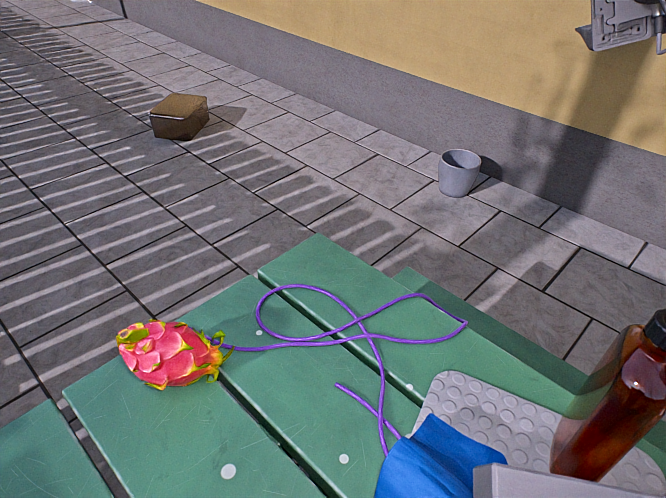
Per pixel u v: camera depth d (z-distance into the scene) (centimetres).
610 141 183.1
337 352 58.6
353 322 61.3
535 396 54.6
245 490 45.9
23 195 206.6
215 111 277.8
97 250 180.0
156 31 391.6
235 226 193.4
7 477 46.6
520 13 184.6
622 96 173.4
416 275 111.3
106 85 302.8
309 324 62.0
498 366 57.6
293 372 56.2
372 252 182.6
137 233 188.4
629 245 189.4
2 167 223.7
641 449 50.2
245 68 328.0
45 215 196.1
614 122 179.2
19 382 135.6
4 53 340.6
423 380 55.8
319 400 53.4
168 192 211.6
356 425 51.2
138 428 50.5
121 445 49.1
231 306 64.2
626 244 189.9
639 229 191.0
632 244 190.0
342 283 68.1
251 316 62.8
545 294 167.2
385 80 245.8
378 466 47.9
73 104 279.4
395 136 258.7
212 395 53.7
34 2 446.6
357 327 61.8
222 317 62.6
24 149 237.4
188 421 51.2
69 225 191.4
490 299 164.7
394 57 235.4
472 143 226.4
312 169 229.9
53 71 317.8
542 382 56.0
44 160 229.7
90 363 140.8
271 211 202.3
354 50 251.5
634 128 175.5
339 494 46.0
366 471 47.5
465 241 189.5
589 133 187.0
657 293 168.9
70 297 161.0
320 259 72.0
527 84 195.2
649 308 163.3
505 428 51.0
